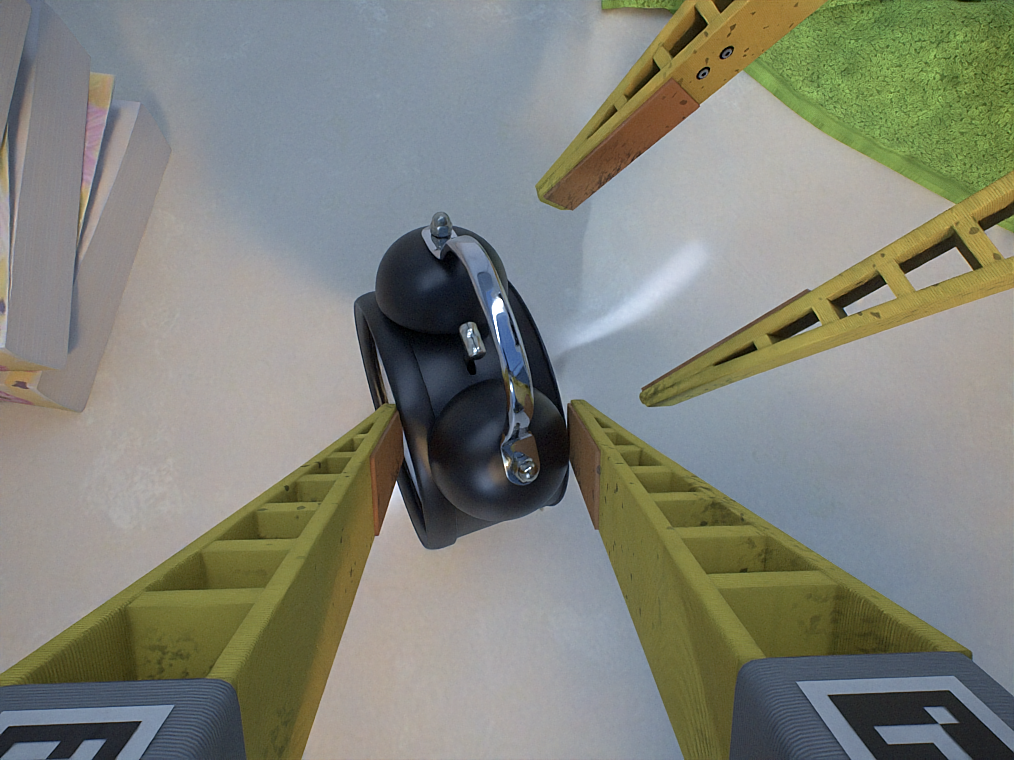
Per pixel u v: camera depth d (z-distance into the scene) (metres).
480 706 0.228
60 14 0.309
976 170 0.290
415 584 0.239
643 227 0.284
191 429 0.254
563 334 0.269
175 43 0.306
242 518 0.094
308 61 0.305
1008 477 0.256
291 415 0.257
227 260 0.275
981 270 0.109
